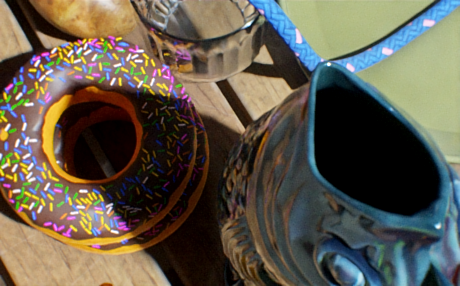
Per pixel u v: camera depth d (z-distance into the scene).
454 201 0.295
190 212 0.507
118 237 0.464
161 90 0.474
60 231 0.460
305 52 0.471
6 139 0.465
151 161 0.467
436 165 0.274
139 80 0.474
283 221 0.316
